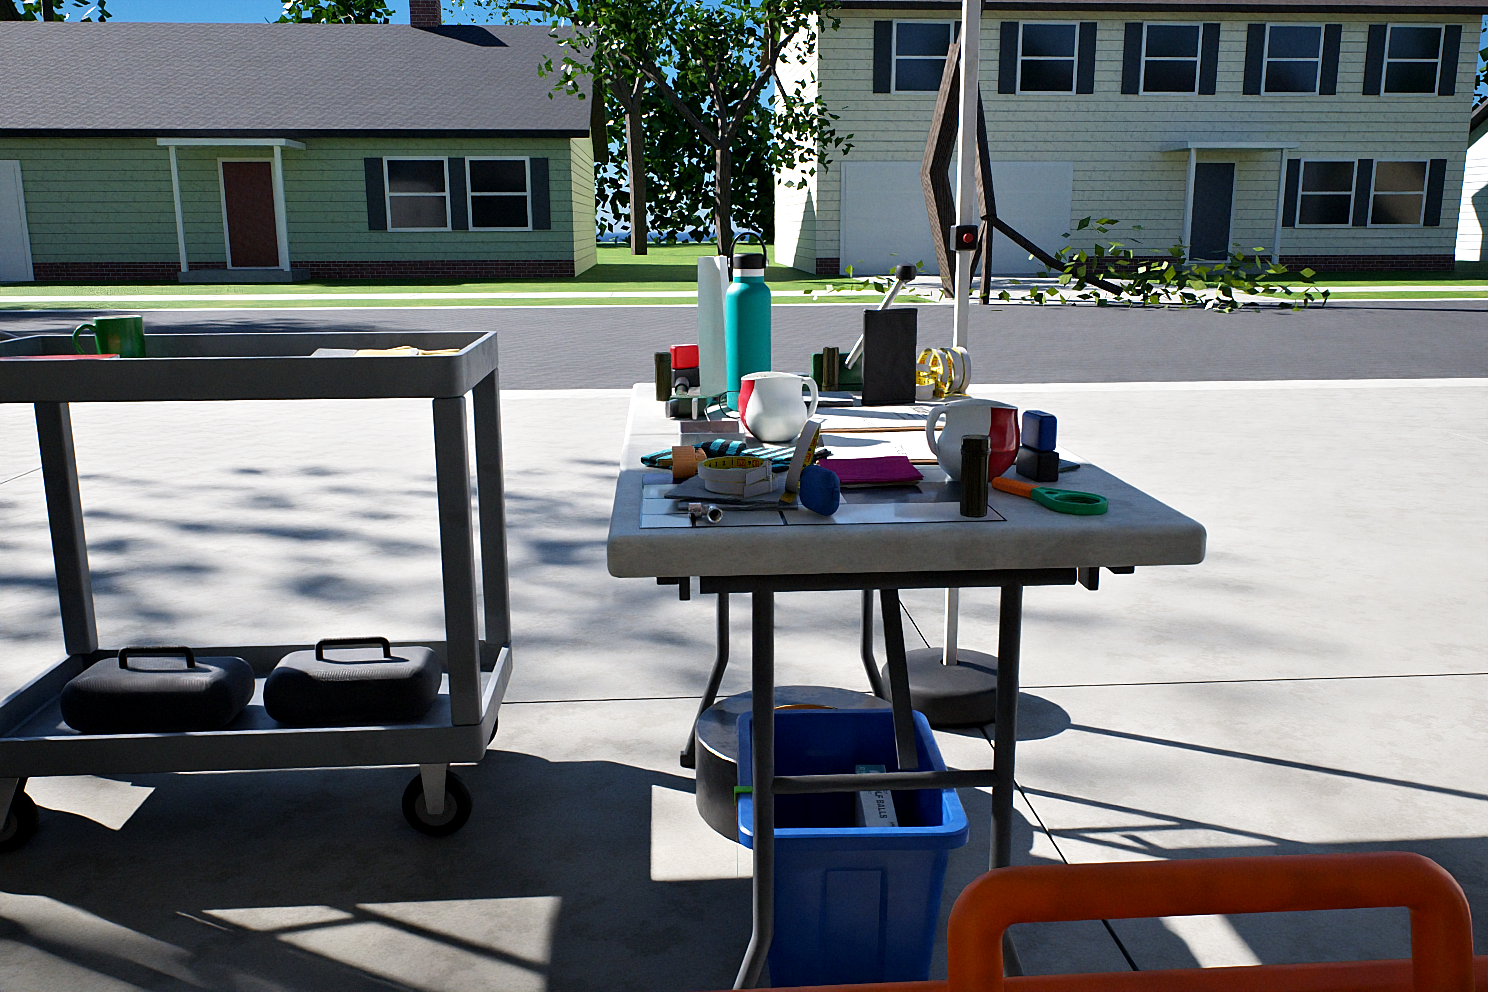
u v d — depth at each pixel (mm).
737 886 1983
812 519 1272
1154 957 1787
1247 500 4724
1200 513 4515
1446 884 359
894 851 1598
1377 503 4666
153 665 2221
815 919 1628
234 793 2314
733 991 376
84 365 1890
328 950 1811
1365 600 3470
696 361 2314
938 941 1829
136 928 1870
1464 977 357
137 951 1811
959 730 2590
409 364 1924
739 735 1876
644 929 1863
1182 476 5175
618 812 2234
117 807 2260
